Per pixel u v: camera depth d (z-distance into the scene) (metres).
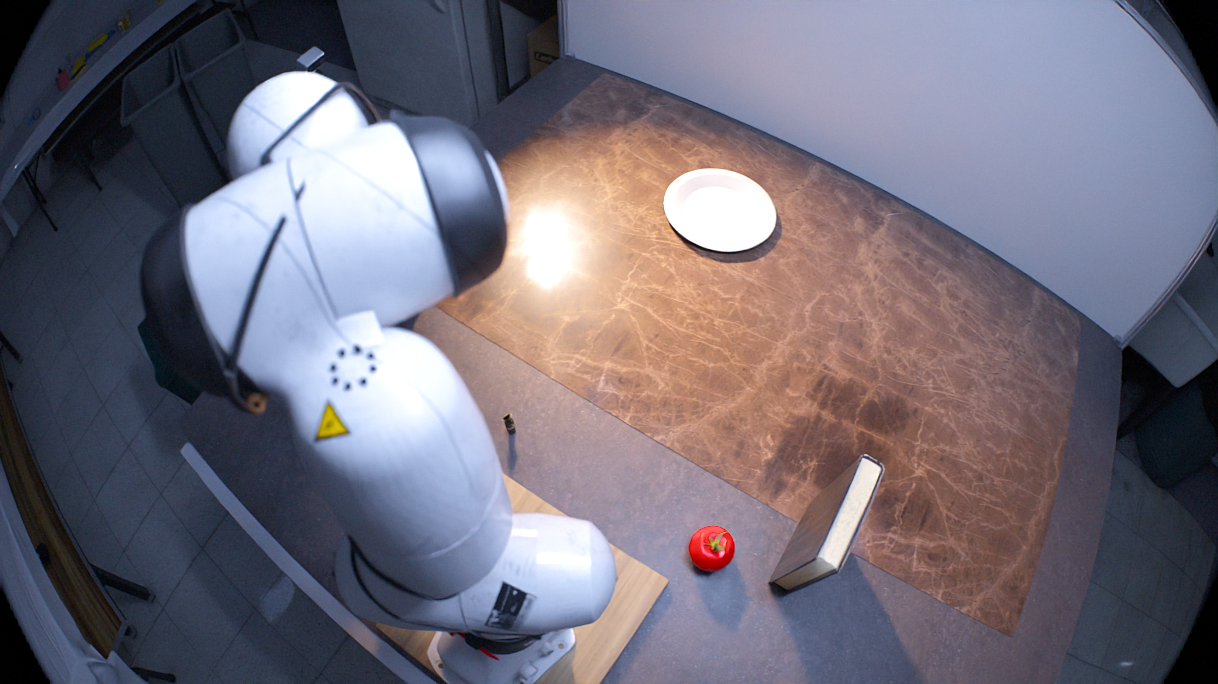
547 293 1.084
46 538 1.111
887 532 0.858
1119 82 0.669
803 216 1.193
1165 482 1.607
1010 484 0.889
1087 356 1.028
